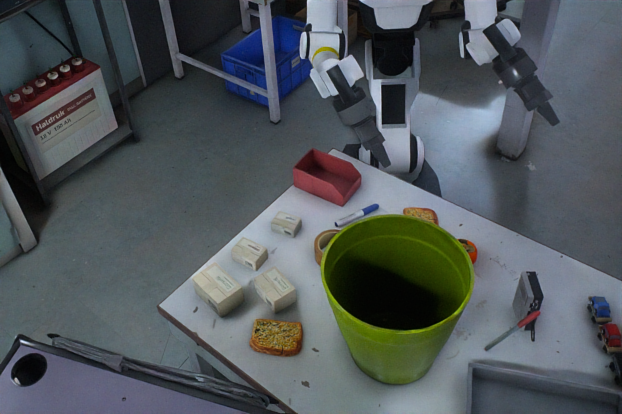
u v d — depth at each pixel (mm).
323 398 1386
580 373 1362
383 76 3550
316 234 1739
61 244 2870
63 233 2921
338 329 1510
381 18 1960
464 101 3303
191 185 3063
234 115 3439
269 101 3264
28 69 3121
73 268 2755
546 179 2827
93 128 3217
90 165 3263
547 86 3317
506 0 3835
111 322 2521
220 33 4059
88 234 2898
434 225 1343
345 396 1384
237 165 3133
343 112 1644
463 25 1903
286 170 3065
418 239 1390
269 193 2961
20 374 1268
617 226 2588
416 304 1471
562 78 3352
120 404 1112
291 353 1467
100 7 2852
